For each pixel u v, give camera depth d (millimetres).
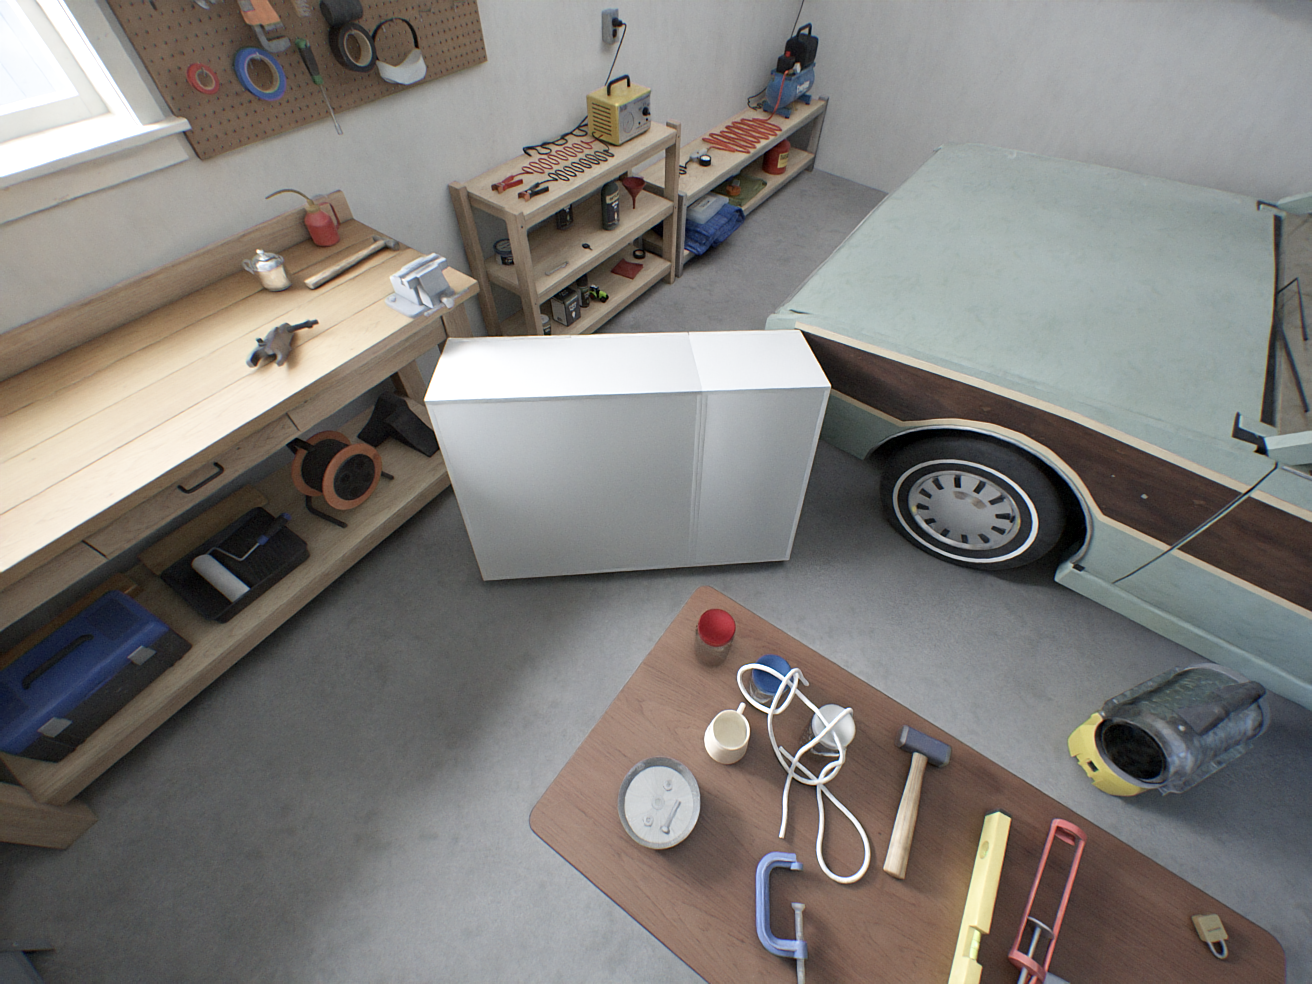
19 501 1225
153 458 1311
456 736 1806
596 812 1046
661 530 1991
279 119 1646
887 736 1154
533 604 2085
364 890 1561
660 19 2740
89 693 1503
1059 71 3207
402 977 1460
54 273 1430
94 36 1289
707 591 1324
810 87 3754
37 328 1431
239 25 1478
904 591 2203
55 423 1356
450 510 2306
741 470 1842
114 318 1547
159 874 1557
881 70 3668
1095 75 3137
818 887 997
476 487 1763
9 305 1391
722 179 3231
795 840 1037
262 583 1804
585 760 1097
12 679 1470
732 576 2200
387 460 2184
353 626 1998
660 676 1201
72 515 1212
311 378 1491
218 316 1614
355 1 1608
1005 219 2166
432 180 2157
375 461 2007
